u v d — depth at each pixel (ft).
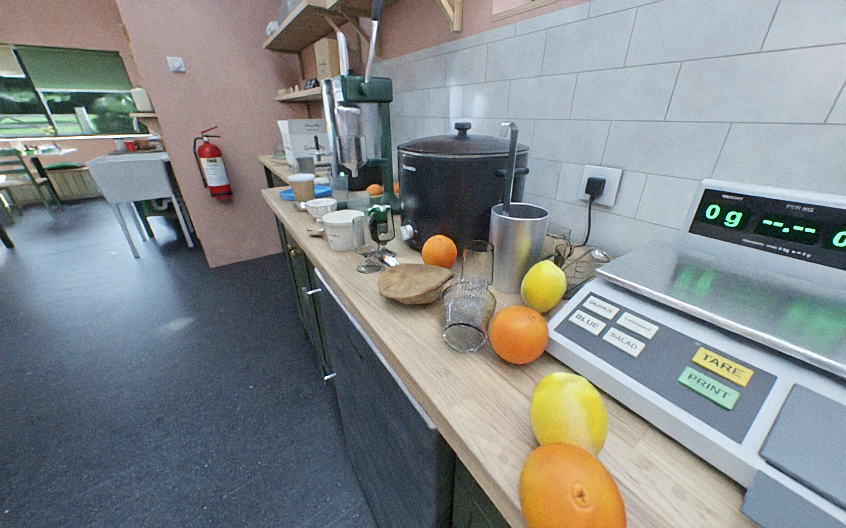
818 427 0.863
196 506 3.347
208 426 4.202
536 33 2.449
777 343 1.016
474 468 1.031
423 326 1.602
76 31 14.456
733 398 0.974
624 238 2.275
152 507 3.340
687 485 0.916
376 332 1.568
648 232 2.134
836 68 1.357
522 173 2.050
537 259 1.820
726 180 1.741
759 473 0.837
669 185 1.968
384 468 2.195
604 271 1.458
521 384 1.258
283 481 3.571
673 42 1.784
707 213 1.623
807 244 1.364
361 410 2.370
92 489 3.502
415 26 3.701
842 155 1.400
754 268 1.479
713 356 1.081
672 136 1.894
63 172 14.819
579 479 0.700
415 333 1.551
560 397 0.873
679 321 1.231
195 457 3.824
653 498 0.886
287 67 7.918
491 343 1.351
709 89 1.707
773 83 1.515
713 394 0.998
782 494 0.791
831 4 1.329
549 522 0.687
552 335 1.352
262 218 8.829
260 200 8.636
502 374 1.307
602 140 2.235
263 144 8.206
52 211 13.503
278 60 7.758
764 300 1.228
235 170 8.047
